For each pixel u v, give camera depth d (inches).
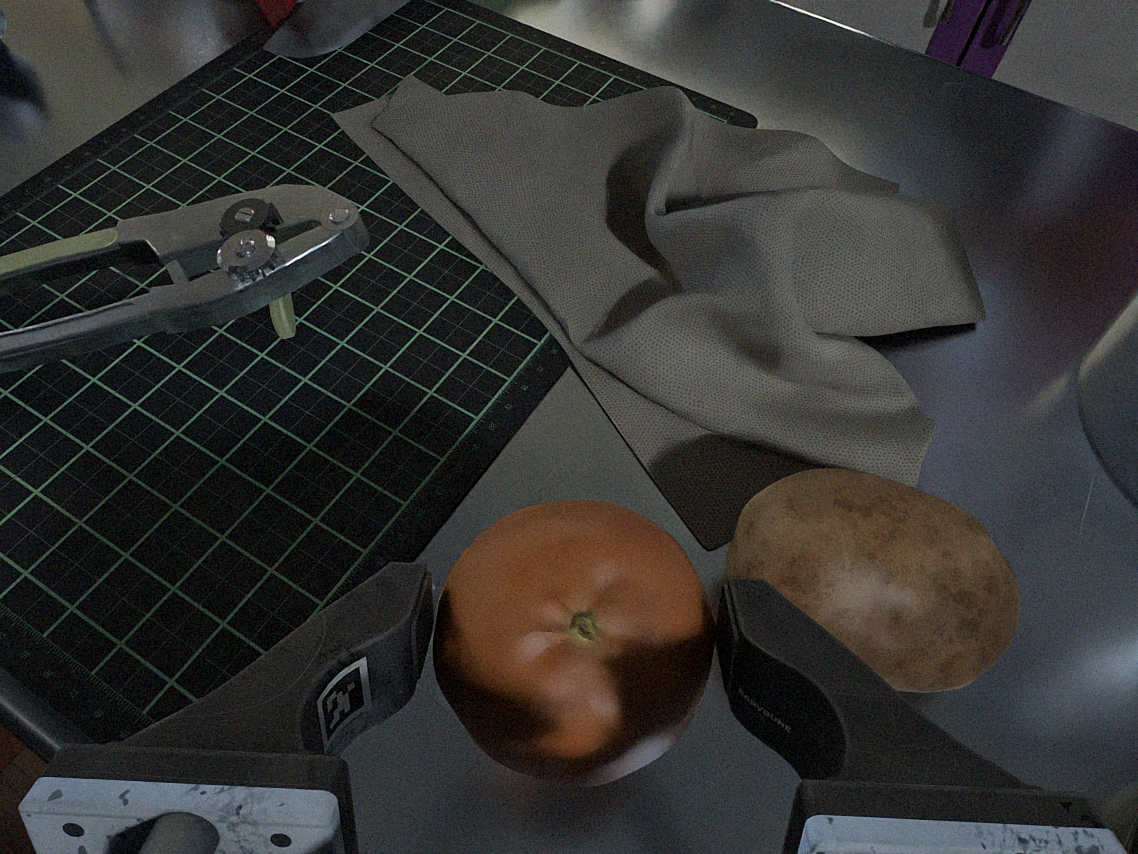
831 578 10.30
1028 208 18.02
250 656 11.75
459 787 11.00
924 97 20.13
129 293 15.40
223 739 5.28
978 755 5.37
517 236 15.72
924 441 14.24
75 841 4.54
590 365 14.97
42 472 13.23
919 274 15.36
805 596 10.35
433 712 11.52
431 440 13.90
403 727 11.39
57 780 4.52
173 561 12.49
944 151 19.00
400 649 6.52
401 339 15.08
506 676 6.44
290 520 12.96
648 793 11.06
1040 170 18.77
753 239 13.04
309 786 4.54
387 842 10.60
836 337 15.27
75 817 4.45
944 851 4.34
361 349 14.91
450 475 13.54
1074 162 18.99
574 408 14.51
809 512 10.71
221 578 12.38
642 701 6.46
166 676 11.54
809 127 19.27
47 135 17.90
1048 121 19.82
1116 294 16.68
